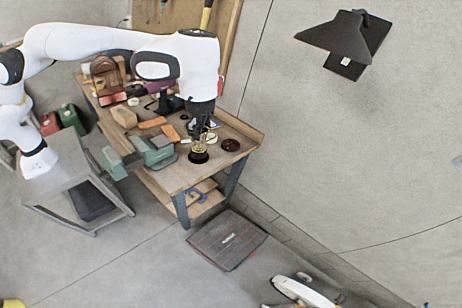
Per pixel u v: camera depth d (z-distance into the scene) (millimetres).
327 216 796
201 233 1188
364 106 433
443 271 434
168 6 573
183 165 652
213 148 733
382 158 479
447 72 229
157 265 1038
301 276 1082
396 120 392
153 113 822
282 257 1227
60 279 744
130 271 962
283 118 649
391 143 435
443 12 141
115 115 705
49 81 1156
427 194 417
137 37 328
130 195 1349
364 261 786
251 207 1249
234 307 921
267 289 1042
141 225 1209
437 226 420
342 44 222
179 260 1096
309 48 425
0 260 596
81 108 1677
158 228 1223
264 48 510
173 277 1004
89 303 701
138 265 1006
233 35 530
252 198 1159
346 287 1078
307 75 486
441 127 310
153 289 914
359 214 657
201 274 1056
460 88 225
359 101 434
